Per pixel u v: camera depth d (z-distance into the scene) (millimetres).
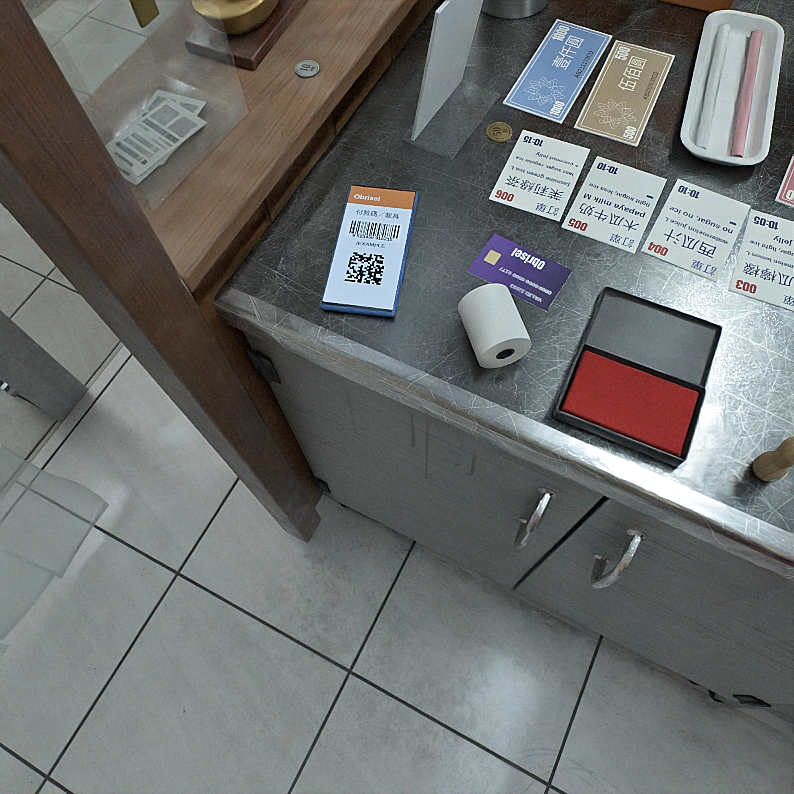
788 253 591
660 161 645
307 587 1279
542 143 659
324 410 749
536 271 590
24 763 1160
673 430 505
